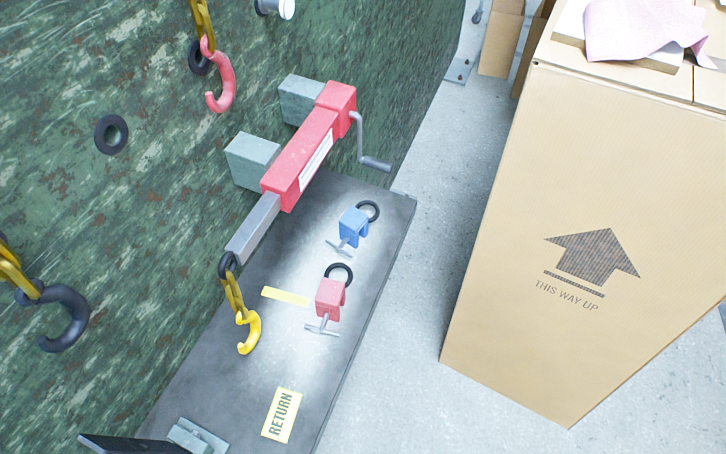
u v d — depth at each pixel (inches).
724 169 30.06
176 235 30.82
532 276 46.73
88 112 21.70
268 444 32.48
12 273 18.58
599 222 38.05
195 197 31.62
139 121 24.86
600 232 38.69
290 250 43.08
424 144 103.39
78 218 22.88
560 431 65.16
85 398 27.01
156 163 27.03
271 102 37.80
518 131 36.00
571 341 50.90
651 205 34.50
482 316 56.50
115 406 29.86
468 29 135.34
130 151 24.86
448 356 68.54
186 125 28.59
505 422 65.90
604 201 36.38
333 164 56.64
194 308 35.60
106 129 24.09
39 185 20.39
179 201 30.08
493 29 111.11
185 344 35.86
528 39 102.67
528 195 39.91
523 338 55.28
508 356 59.75
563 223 40.05
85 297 24.79
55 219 21.66
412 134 99.79
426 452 63.39
